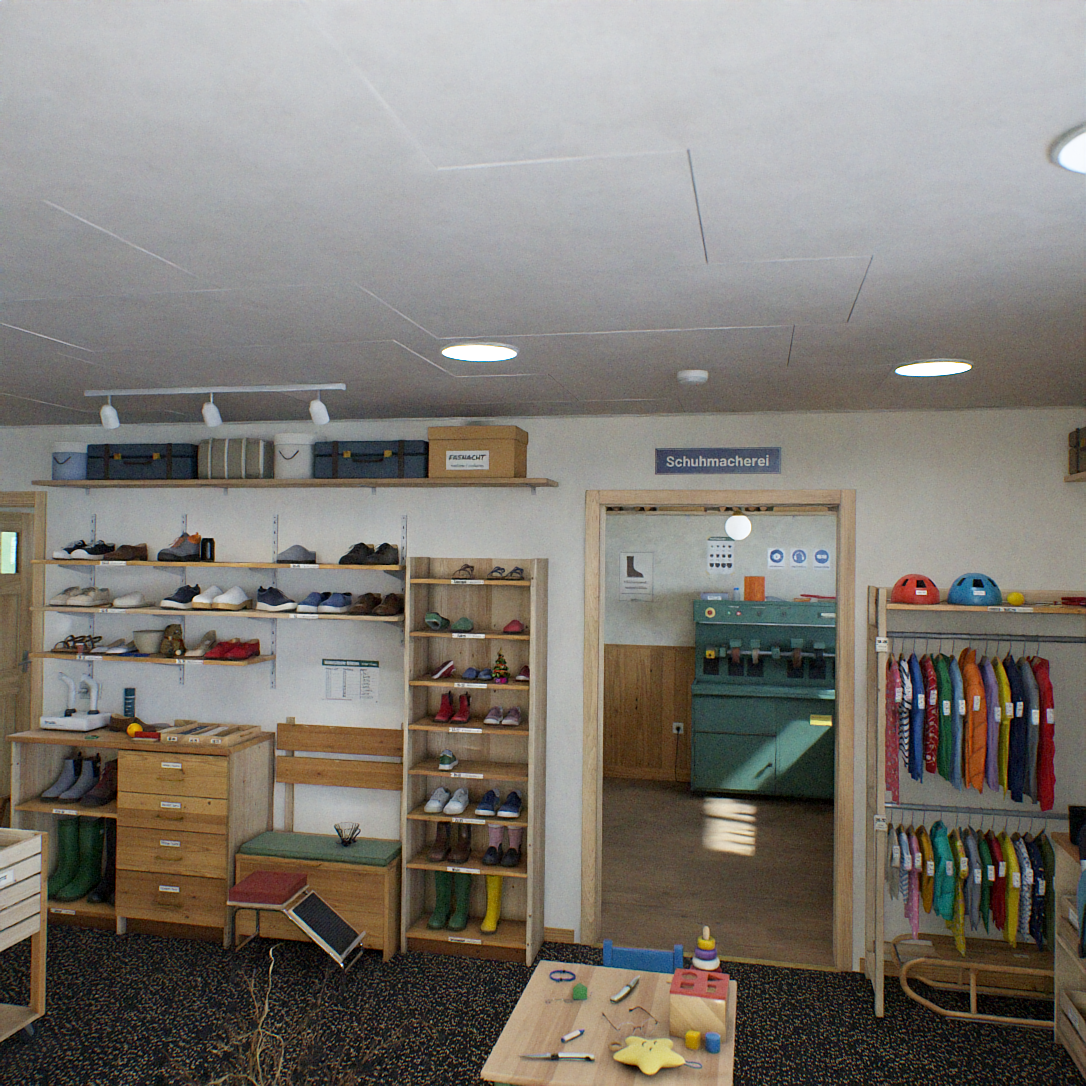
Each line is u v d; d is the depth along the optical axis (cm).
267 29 120.8
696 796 728.9
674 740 781.9
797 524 763.5
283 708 487.6
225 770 443.4
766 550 768.3
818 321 268.7
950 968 417.0
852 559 428.1
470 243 204.1
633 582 790.6
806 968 428.3
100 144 156.0
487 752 461.2
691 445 445.4
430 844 466.6
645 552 788.9
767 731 715.4
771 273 223.2
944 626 420.5
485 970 422.4
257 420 490.0
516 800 443.5
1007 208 180.0
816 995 402.3
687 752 779.2
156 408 451.9
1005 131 147.5
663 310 258.6
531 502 461.4
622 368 340.2
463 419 468.6
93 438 513.9
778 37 121.4
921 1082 336.7
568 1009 280.2
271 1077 334.8
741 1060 349.9
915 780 422.0
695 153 157.1
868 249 205.1
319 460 456.7
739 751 719.6
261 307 260.3
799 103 139.0
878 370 338.1
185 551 479.1
